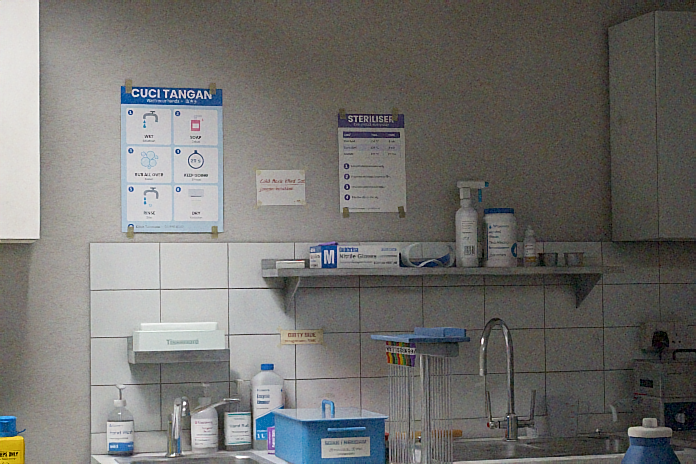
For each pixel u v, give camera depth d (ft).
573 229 15.404
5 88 12.867
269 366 14.146
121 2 14.144
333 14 14.747
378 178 14.812
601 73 15.567
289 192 14.541
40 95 13.890
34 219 12.894
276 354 14.406
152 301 14.081
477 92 15.156
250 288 14.368
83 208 13.964
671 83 14.613
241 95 14.445
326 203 14.649
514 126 15.259
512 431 14.494
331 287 14.602
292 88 14.595
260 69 14.510
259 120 14.487
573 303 15.332
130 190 14.088
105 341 13.938
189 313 14.179
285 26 14.600
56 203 13.893
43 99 13.897
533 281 15.213
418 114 14.963
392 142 14.869
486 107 15.178
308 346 14.503
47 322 13.827
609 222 15.526
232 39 14.441
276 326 14.417
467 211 14.591
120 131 14.092
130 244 14.042
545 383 15.217
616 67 15.420
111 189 14.046
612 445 14.682
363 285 14.688
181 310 14.158
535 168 15.308
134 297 14.034
